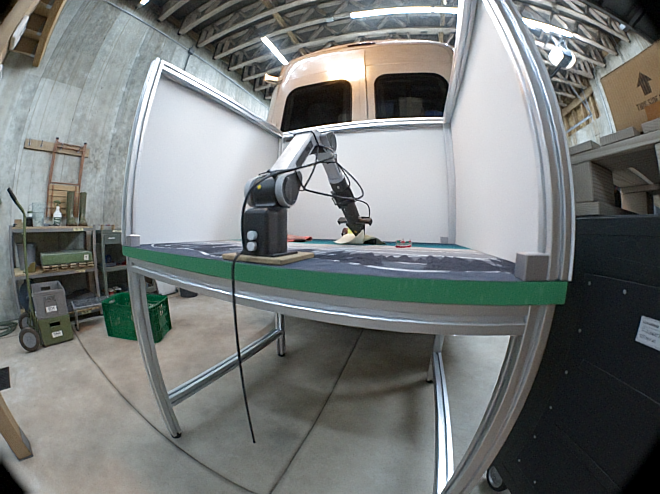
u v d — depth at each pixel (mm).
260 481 516
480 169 642
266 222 399
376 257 511
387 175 1269
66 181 1445
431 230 1191
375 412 943
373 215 1307
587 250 279
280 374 1285
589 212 276
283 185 412
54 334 864
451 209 1112
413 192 1220
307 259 460
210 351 1459
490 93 442
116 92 1797
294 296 361
